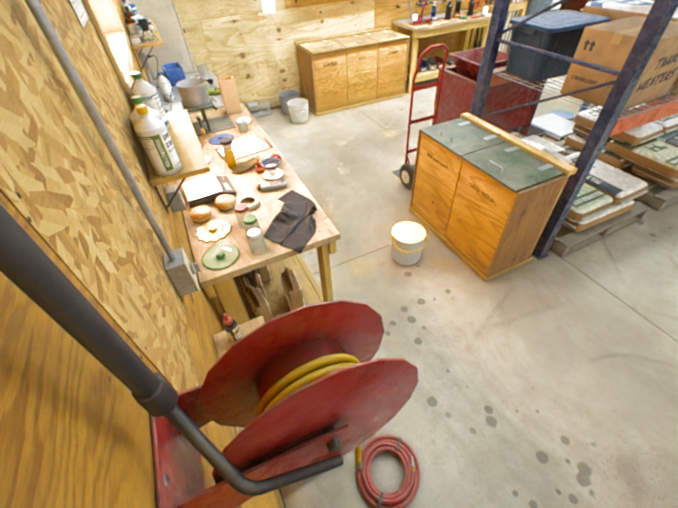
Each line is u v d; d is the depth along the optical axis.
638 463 1.695
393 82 5.118
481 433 1.819
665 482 1.635
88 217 0.512
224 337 1.315
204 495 0.438
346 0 4.689
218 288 1.563
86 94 0.626
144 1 3.134
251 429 0.420
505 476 1.676
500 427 1.837
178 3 3.927
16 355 0.266
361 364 0.449
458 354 2.152
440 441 1.798
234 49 4.455
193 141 1.344
